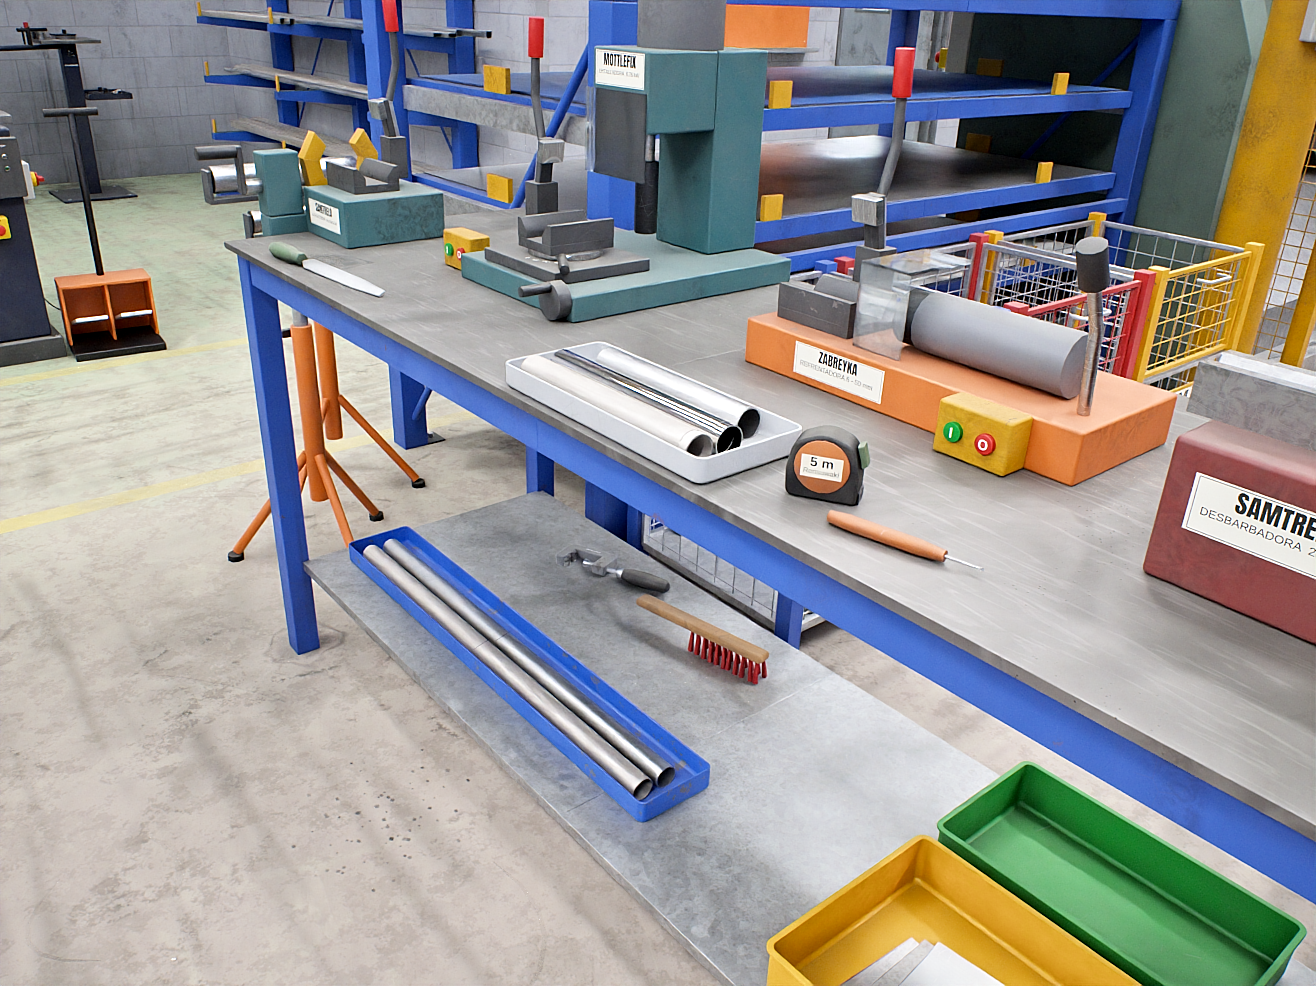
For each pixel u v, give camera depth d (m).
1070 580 0.895
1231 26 3.248
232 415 3.489
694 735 1.727
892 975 1.304
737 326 1.539
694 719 1.765
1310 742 0.705
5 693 2.113
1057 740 0.791
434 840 1.794
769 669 1.902
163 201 6.721
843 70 3.719
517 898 1.686
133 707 2.088
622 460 1.109
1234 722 0.723
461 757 1.990
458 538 2.310
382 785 1.912
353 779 1.924
